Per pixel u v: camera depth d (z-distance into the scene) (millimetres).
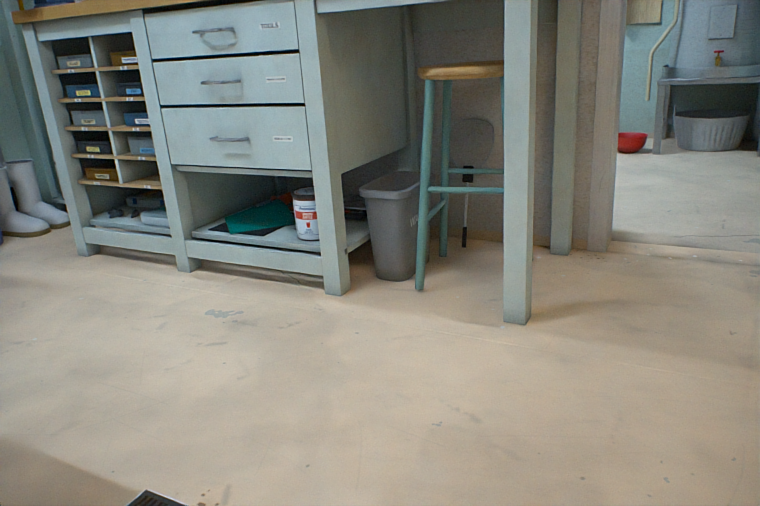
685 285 1716
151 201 2415
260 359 1469
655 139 3422
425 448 1109
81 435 1218
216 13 1678
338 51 1679
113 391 1372
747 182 2736
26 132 2981
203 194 2122
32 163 2766
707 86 3707
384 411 1228
